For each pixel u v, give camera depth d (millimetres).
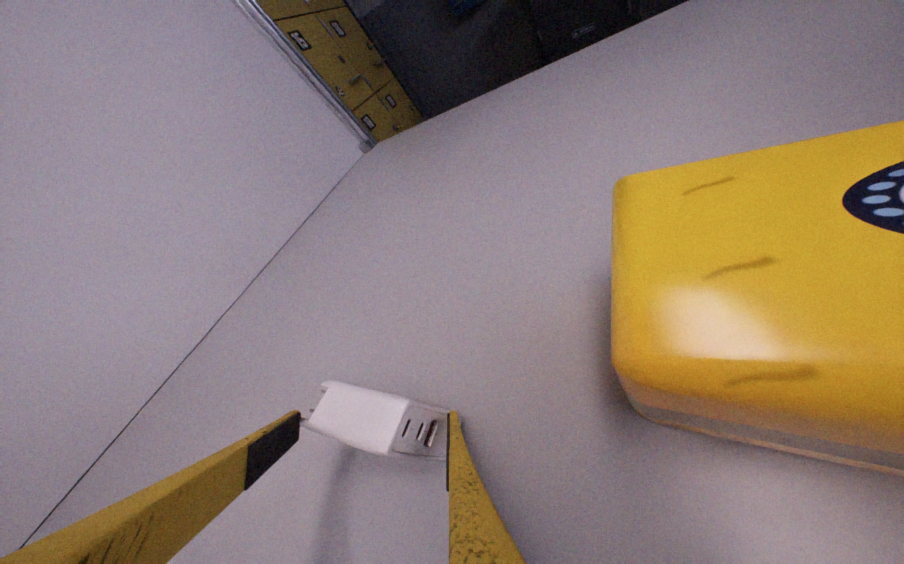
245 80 543
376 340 237
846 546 85
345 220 476
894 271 51
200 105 463
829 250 58
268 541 159
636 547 102
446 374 185
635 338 63
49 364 283
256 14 572
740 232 68
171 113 426
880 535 84
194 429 259
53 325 290
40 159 310
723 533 96
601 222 220
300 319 314
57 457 274
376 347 231
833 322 50
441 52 2325
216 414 260
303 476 178
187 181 421
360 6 2140
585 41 1805
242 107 524
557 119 391
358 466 167
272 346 300
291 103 623
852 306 50
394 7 2120
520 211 277
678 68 343
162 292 367
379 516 144
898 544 82
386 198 464
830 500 91
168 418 289
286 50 621
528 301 198
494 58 2313
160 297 364
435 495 140
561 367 157
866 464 69
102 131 357
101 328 317
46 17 341
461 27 2170
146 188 380
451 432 118
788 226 64
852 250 56
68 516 249
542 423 142
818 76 230
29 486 258
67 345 295
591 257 201
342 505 156
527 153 358
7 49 310
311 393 226
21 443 260
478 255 257
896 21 235
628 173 247
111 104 371
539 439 138
